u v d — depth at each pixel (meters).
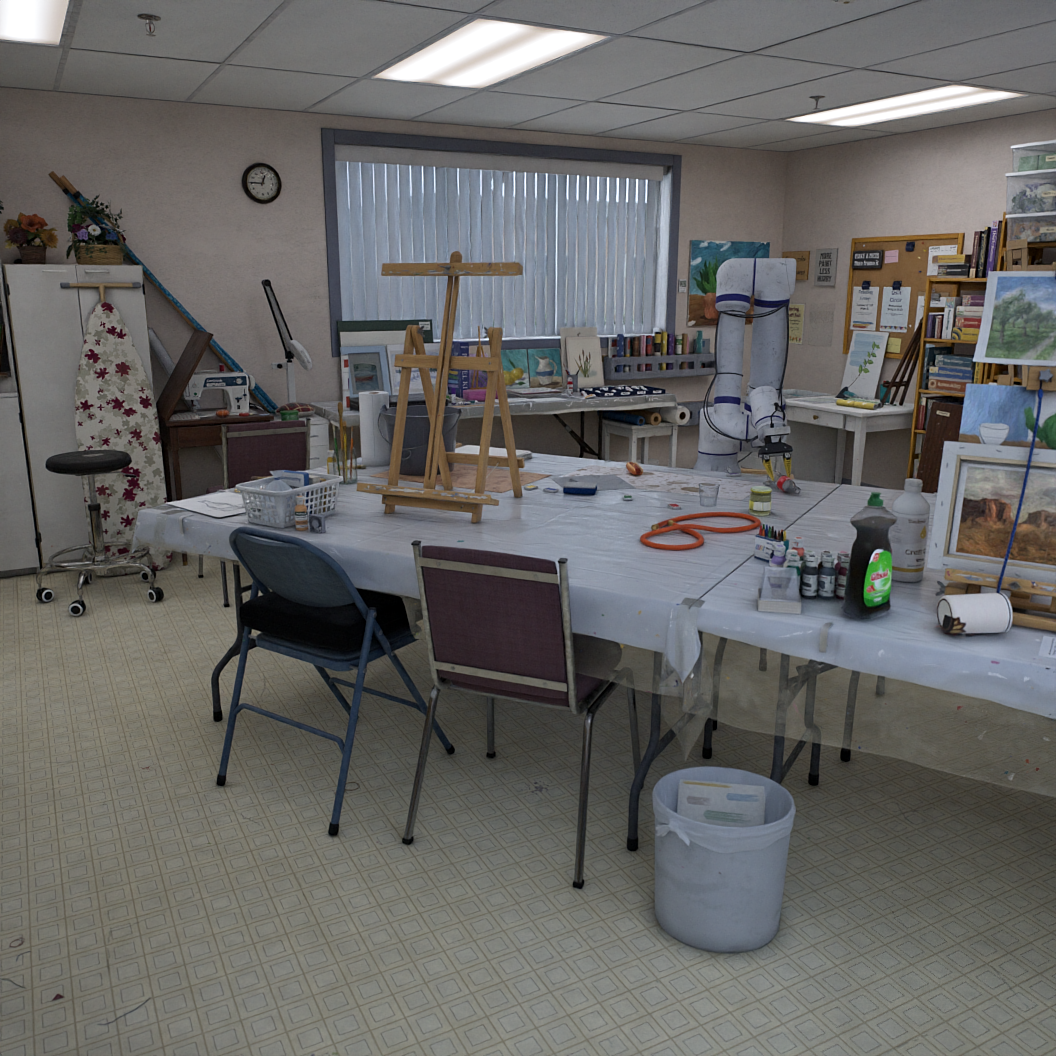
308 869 2.397
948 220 5.724
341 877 2.365
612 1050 1.835
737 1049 1.838
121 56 3.944
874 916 2.224
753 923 2.084
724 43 3.716
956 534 2.086
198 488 5.412
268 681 3.521
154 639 3.930
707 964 2.066
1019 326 2.007
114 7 3.243
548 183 6.055
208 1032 1.877
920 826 2.592
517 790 2.771
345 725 3.174
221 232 5.173
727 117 5.377
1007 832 2.565
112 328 4.600
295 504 2.814
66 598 4.434
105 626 4.077
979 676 1.855
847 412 5.743
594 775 2.856
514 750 3.007
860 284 6.351
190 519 2.917
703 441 3.846
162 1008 1.938
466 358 2.899
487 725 2.918
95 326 4.565
